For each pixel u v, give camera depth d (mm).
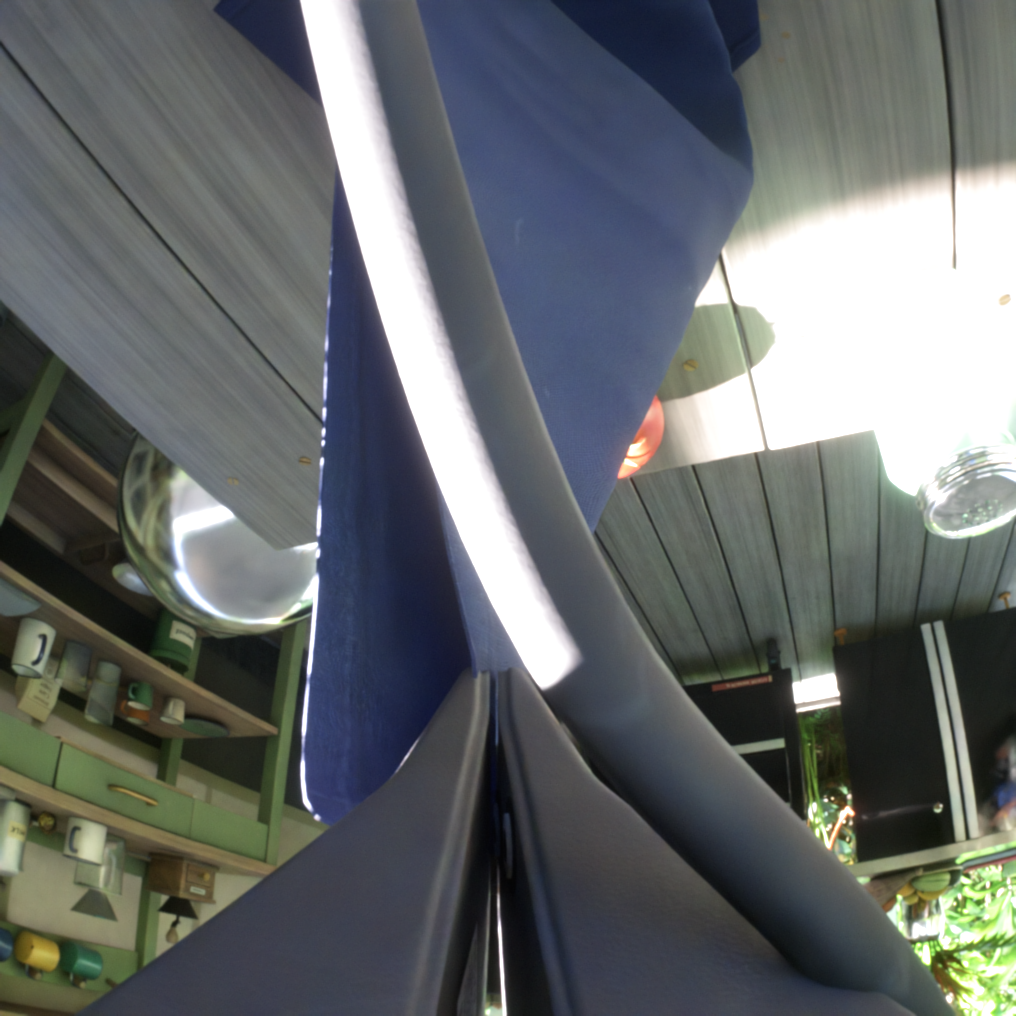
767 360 369
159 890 1539
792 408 397
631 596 2302
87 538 1711
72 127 258
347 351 109
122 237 309
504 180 124
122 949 1631
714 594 2285
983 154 257
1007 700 2065
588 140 149
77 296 336
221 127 267
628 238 140
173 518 851
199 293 339
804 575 2186
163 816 1452
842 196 286
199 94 253
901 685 2252
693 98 243
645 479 1817
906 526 1961
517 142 132
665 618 2421
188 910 1547
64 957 1422
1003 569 2162
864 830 2059
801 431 413
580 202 136
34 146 263
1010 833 1778
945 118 247
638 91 179
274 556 883
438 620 103
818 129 261
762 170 280
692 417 407
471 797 57
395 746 85
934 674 2194
